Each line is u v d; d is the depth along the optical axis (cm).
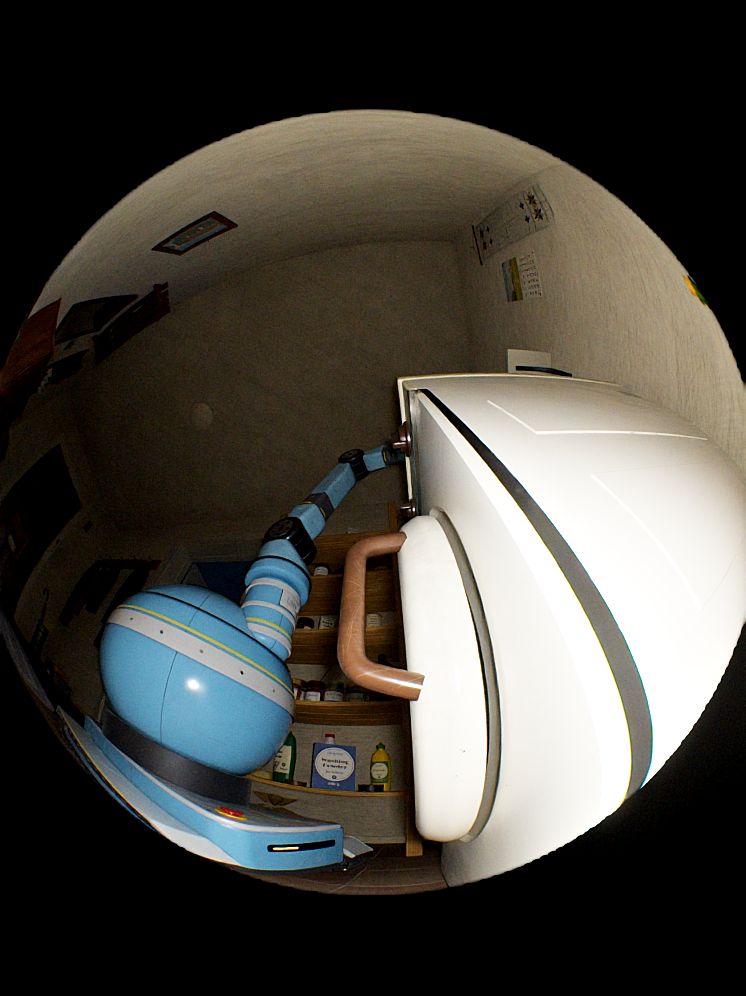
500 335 120.6
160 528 258.9
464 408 26.3
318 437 213.0
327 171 41.7
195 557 229.3
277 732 42.2
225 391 191.1
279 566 68.6
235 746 32.8
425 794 10.2
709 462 11.1
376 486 234.7
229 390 190.9
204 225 55.5
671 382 29.4
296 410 201.6
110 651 30.6
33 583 97.9
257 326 166.6
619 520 9.4
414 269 146.2
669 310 17.7
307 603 143.2
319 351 179.1
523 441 17.9
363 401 198.7
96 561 215.4
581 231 30.2
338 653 16.0
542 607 7.9
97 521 230.2
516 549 10.2
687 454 13.4
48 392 104.7
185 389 187.1
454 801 8.9
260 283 148.5
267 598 61.5
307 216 81.1
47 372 68.6
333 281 151.7
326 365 184.6
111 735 17.9
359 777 72.3
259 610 58.2
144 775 13.4
